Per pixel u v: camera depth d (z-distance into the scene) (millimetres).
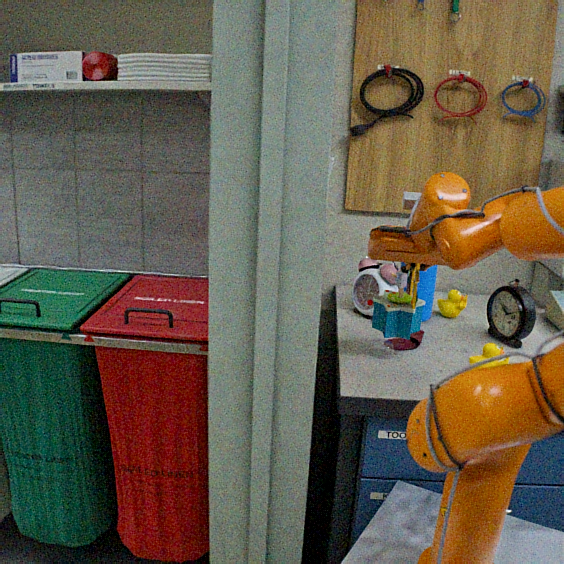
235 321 855
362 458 1079
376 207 1575
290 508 949
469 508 745
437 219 853
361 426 1092
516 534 918
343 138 1543
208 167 1597
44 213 1677
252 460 912
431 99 1476
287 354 864
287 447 912
